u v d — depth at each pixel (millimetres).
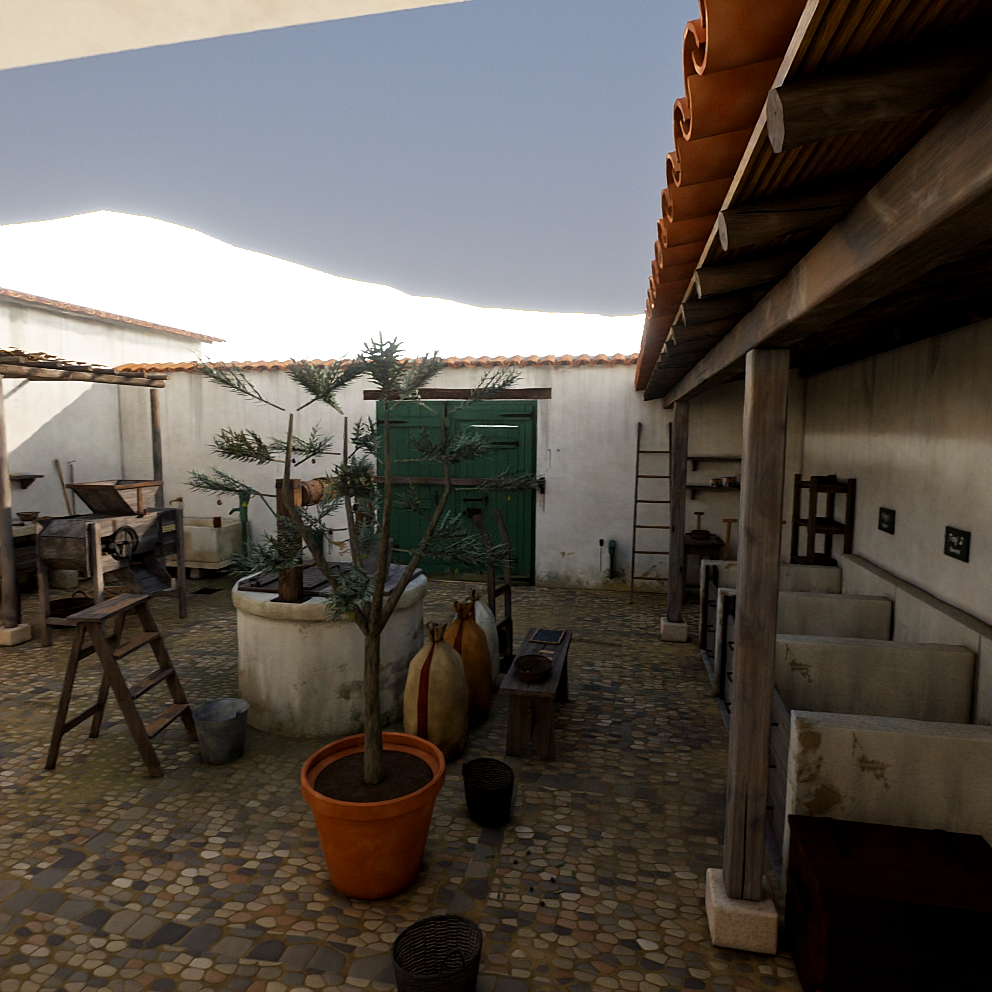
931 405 3984
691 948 2240
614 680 4710
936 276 2362
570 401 7340
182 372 8357
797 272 1542
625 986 2083
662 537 7263
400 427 7739
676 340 2578
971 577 3467
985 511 3350
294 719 3782
